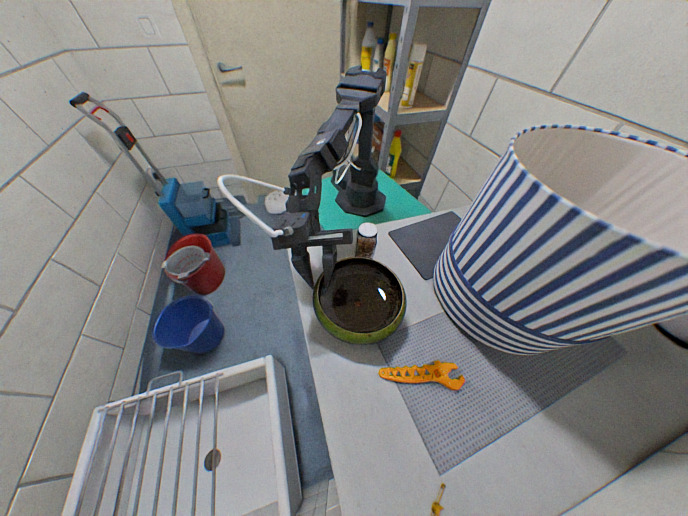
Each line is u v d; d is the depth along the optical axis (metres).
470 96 0.923
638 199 0.320
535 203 0.227
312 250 0.542
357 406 0.341
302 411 1.053
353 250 0.544
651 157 0.297
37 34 0.917
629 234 0.175
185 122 1.428
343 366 0.377
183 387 0.699
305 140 1.850
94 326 0.895
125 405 0.672
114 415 0.699
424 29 1.076
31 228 0.749
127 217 1.227
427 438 0.315
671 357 0.391
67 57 1.050
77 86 1.075
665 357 0.391
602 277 0.206
